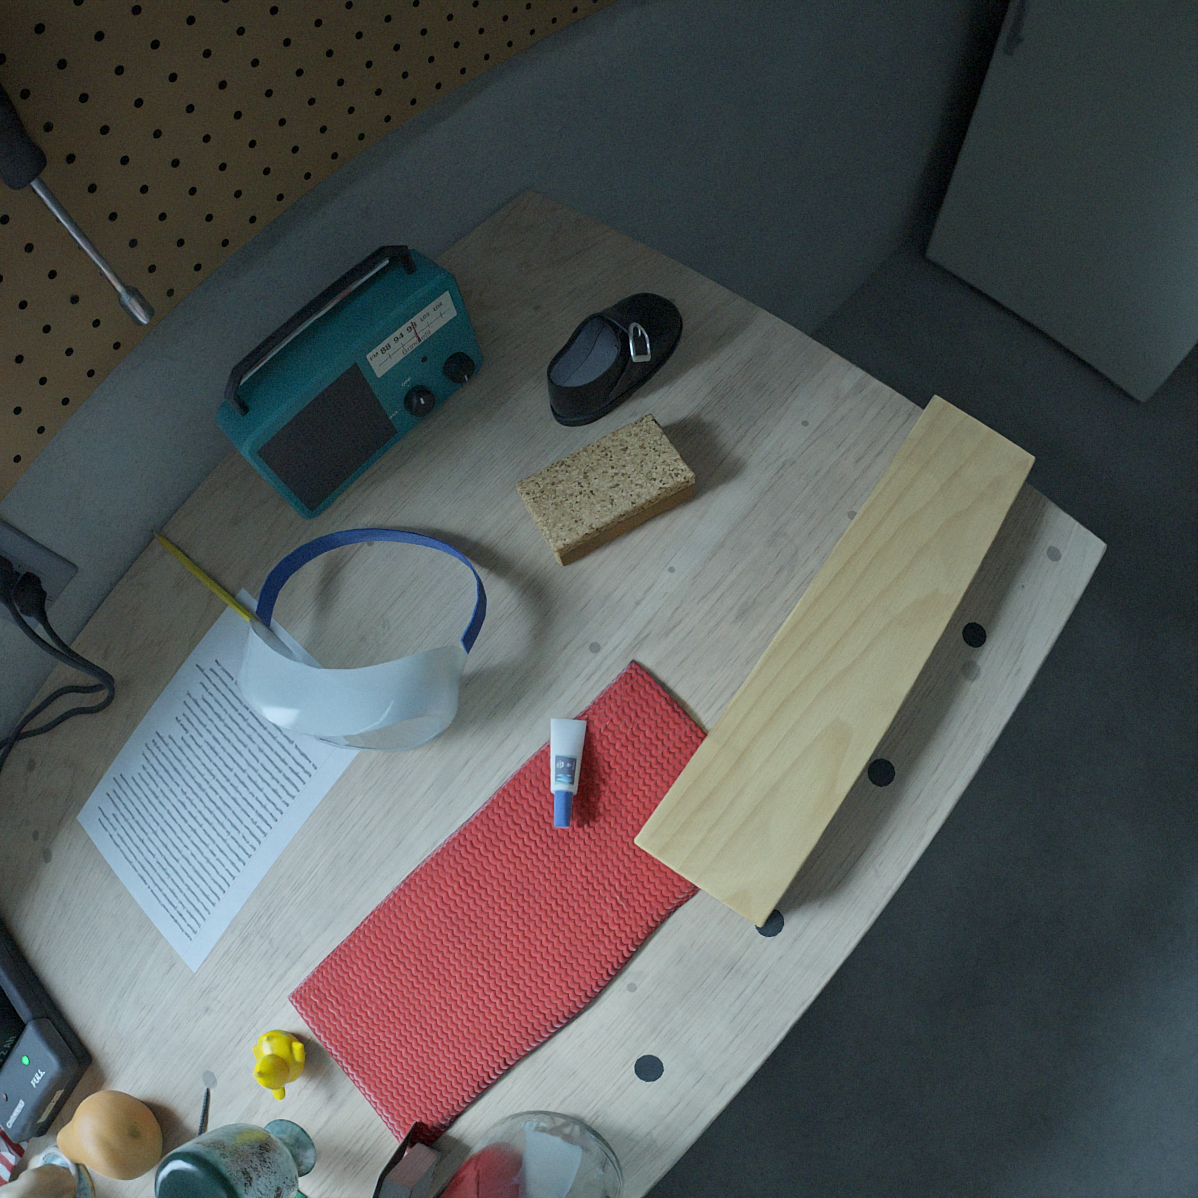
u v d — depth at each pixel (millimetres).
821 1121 1176
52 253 296
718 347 568
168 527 528
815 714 442
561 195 685
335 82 377
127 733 477
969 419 506
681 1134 405
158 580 514
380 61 391
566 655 495
